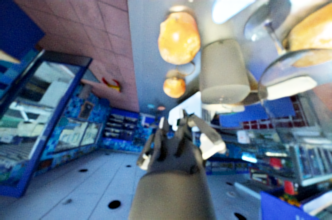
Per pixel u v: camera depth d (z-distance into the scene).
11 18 0.714
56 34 1.022
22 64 1.080
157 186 0.058
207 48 0.193
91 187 1.658
